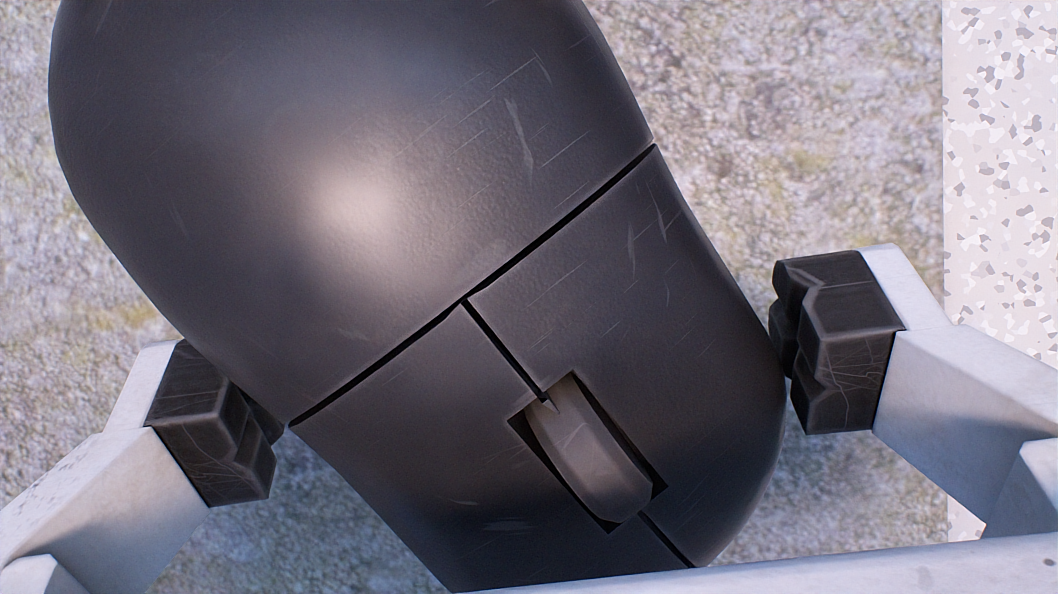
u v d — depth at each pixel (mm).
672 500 95
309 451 231
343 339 81
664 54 219
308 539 231
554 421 86
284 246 79
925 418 91
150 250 82
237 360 84
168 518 100
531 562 93
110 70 80
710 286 92
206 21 79
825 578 60
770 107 216
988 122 213
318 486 231
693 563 104
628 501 86
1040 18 212
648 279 87
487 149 80
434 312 80
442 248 80
